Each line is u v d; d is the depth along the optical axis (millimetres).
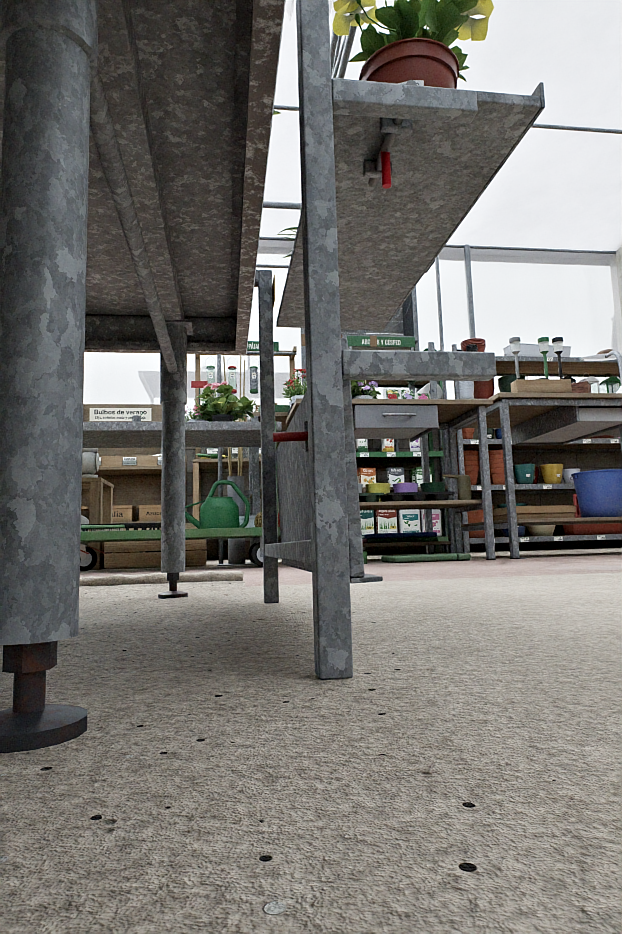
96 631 734
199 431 2915
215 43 630
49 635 317
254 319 5678
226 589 1379
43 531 321
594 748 279
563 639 583
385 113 517
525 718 329
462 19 602
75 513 339
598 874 175
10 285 336
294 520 838
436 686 408
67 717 321
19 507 319
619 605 858
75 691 418
